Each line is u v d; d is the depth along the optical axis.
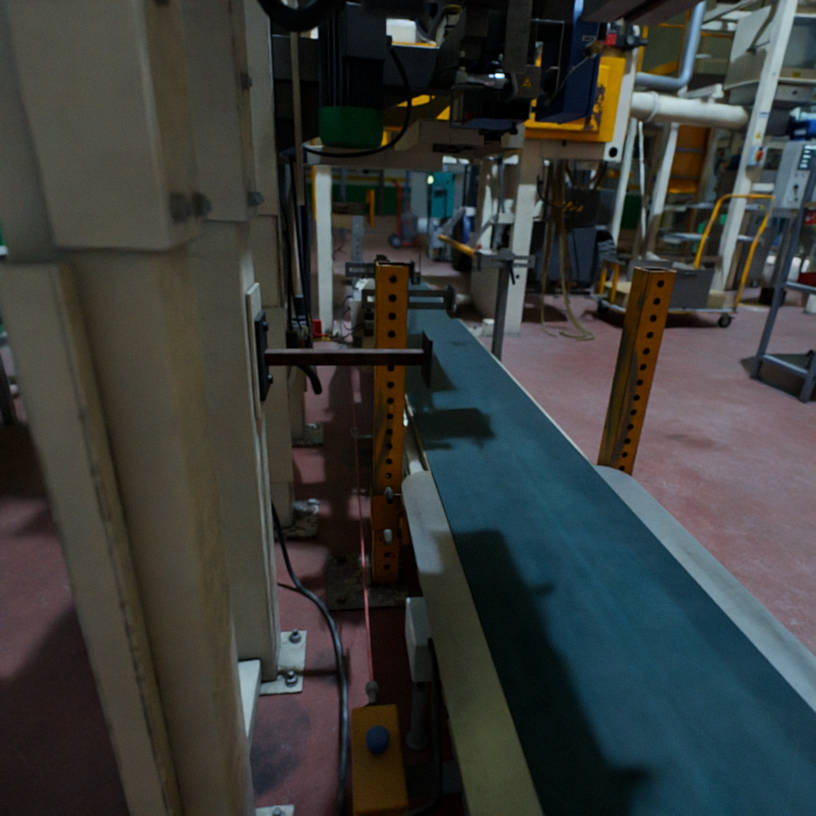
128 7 0.320
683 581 0.836
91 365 0.402
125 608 0.465
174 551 0.478
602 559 0.880
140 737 0.523
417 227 8.785
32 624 1.133
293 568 1.329
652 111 4.122
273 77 1.140
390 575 1.266
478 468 1.156
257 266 1.195
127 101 0.338
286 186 1.646
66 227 0.361
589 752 0.573
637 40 2.952
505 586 0.811
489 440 1.289
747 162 4.115
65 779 0.844
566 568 0.855
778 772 0.560
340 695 1.002
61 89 0.331
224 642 0.585
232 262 0.720
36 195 0.359
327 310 3.362
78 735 0.911
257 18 1.016
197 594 0.499
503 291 2.003
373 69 1.044
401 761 0.634
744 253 5.714
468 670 0.670
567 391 2.610
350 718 0.959
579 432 2.161
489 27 0.957
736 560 1.423
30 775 0.848
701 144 6.100
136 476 0.446
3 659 1.049
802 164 4.070
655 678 0.665
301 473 1.771
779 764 0.568
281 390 1.304
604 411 2.383
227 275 0.726
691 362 3.159
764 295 5.085
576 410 2.382
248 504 0.864
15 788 0.829
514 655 0.690
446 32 1.113
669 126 5.092
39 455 0.403
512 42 0.806
